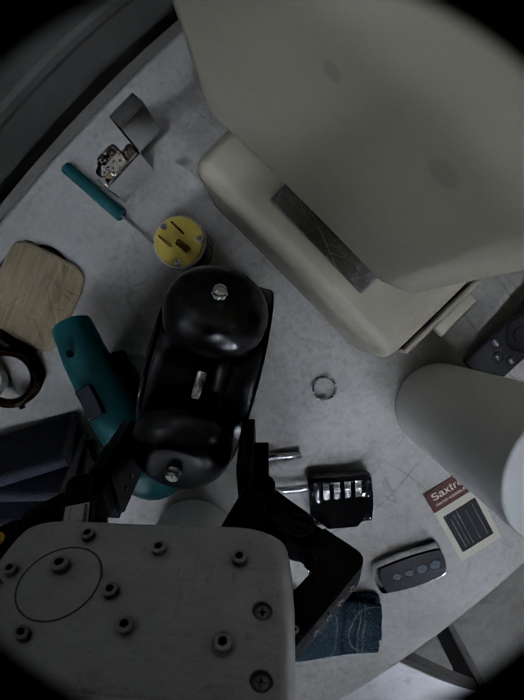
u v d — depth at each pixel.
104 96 0.318
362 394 0.296
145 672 0.072
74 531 0.114
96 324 0.299
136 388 0.265
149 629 0.082
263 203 0.209
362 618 0.294
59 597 0.089
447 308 0.217
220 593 0.093
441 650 1.109
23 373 0.306
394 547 0.307
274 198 0.207
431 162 0.052
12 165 0.283
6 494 0.257
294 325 0.293
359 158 0.067
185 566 0.101
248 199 0.210
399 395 0.288
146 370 0.181
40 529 0.114
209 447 0.162
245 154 0.207
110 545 0.108
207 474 0.168
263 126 0.090
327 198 0.097
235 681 0.072
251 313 0.160
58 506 0.139
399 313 0.212
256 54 0.063
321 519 0.290
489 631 1.097
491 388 0.190
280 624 0.087
